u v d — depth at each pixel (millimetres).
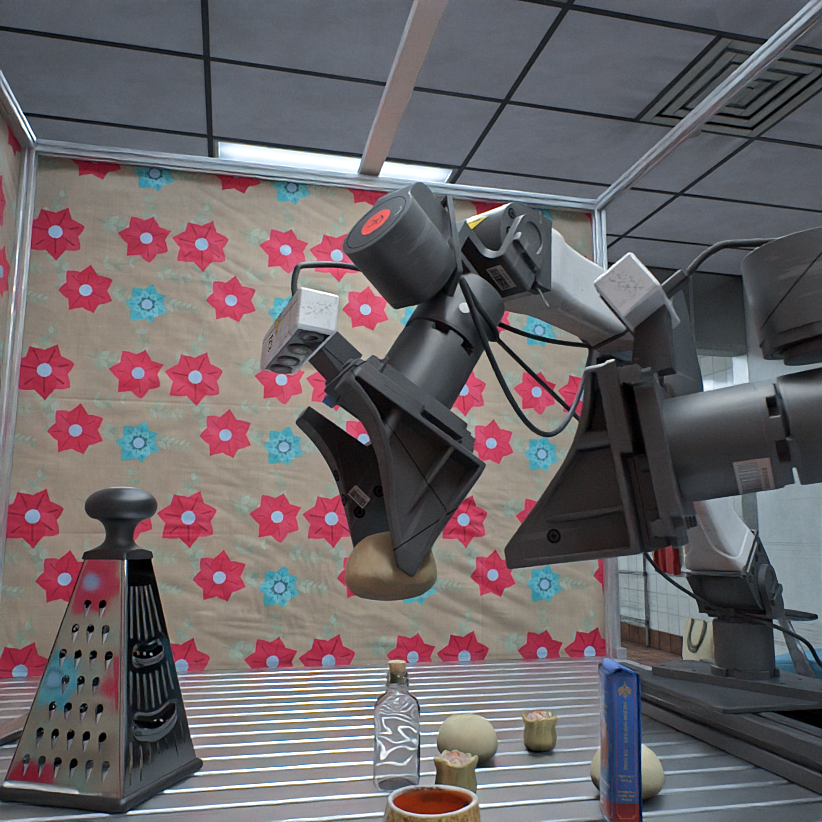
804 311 368
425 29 942
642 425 385
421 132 3468
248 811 579
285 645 1198
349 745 759
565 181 3942
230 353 1246
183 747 667
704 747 757
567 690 1028
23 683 1059
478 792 624
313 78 3059
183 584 1177
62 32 2782
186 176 1273
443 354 498
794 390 370
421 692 1010
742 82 1016
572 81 3070
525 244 537
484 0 2606
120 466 1182
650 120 3349
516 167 3798
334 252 1312
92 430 1180
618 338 688
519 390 1352
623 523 402
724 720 743
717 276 5346
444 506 462
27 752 609
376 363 459
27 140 1175
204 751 736
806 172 3840
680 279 428
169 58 2932
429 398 475
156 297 1232
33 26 2750
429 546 452
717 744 752
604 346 713
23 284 1171
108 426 1186
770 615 811
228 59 2935
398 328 1318
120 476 1180
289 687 1039
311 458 1250
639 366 390
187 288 1246
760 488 384
